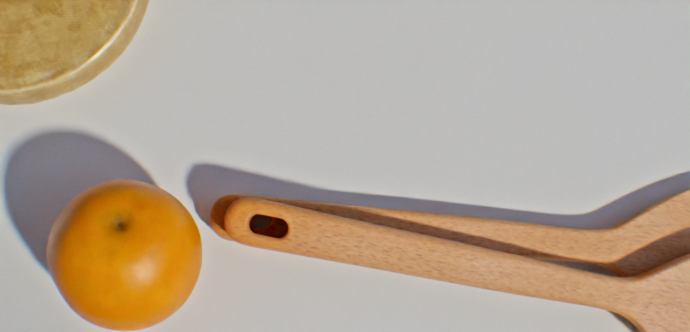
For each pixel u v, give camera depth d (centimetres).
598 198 55.2
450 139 55.5
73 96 55.2
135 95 55.3
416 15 56.6
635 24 56.9
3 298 53.3
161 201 49.1
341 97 55.7
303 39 56.2
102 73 55.5
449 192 55.0
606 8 57.1
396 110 55.7
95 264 47.2
